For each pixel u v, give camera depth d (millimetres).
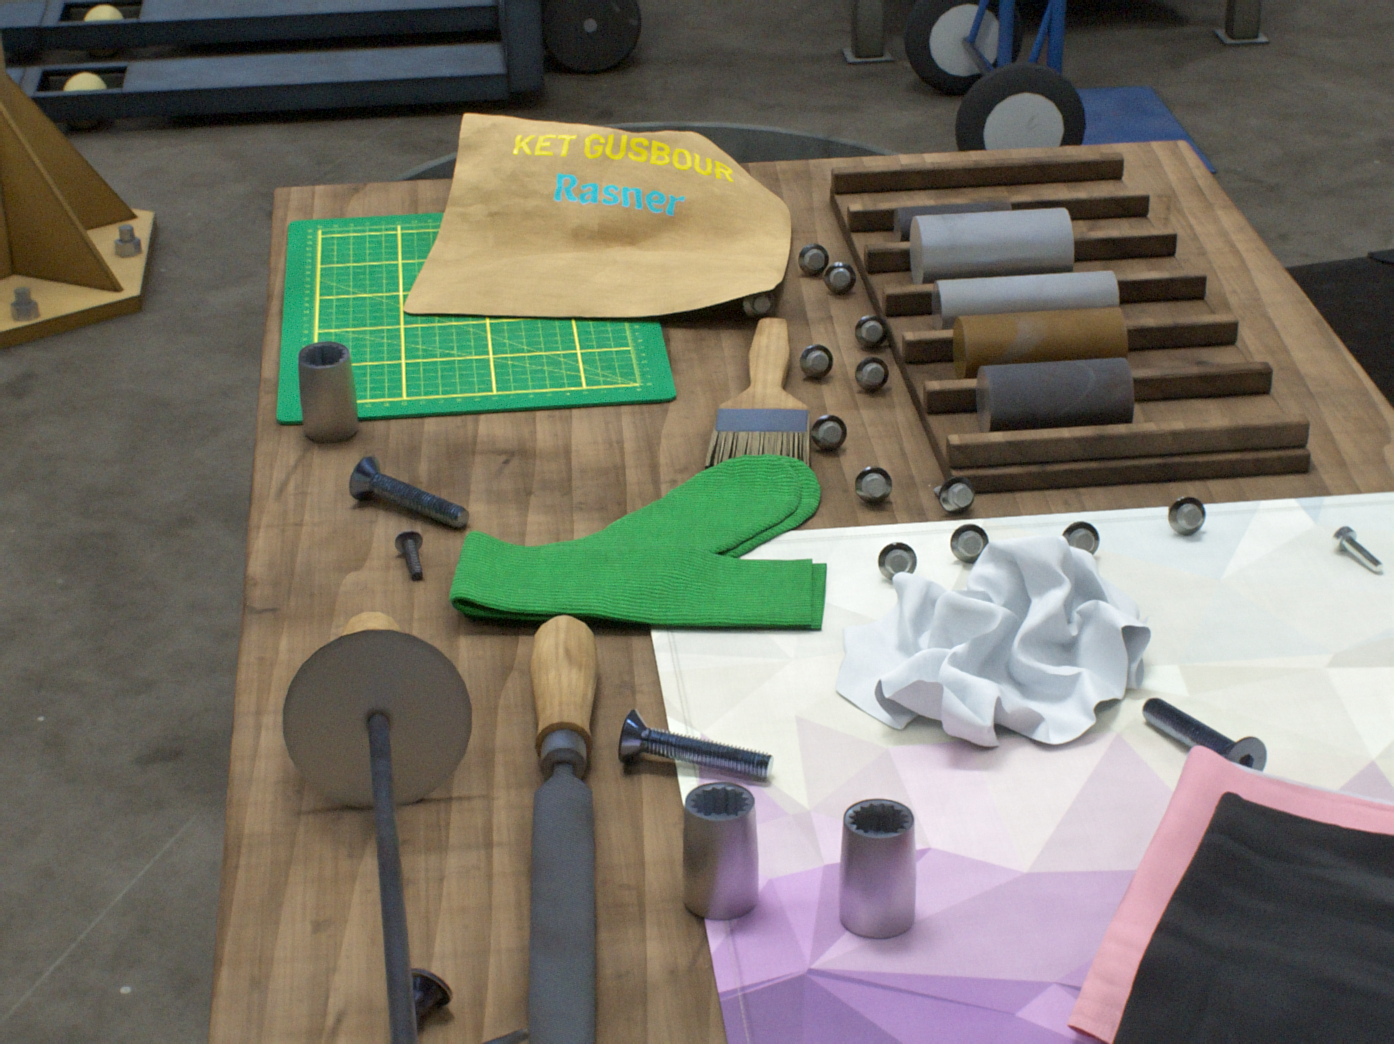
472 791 1182
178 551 3243
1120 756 1196
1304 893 1075
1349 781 1175
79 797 2781
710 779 1185
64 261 3890
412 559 1353
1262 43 4848
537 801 1153
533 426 1500
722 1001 1048
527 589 1309
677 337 1602
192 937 2568
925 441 1476
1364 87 4640
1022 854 1131
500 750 1211
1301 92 4623
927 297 1591
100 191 4075
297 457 1471
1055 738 1206
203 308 3883
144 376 3682
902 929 1083
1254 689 1243
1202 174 1824
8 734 2889
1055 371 1436
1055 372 1436
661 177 1719
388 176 4337
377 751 1117
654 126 2487
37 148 3989
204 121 4580
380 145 4463
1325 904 1068
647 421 1503
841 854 1078
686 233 1718
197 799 2774
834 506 1411
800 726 1222
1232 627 1293
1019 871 1121
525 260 1670
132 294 3868
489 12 4884
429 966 1073
